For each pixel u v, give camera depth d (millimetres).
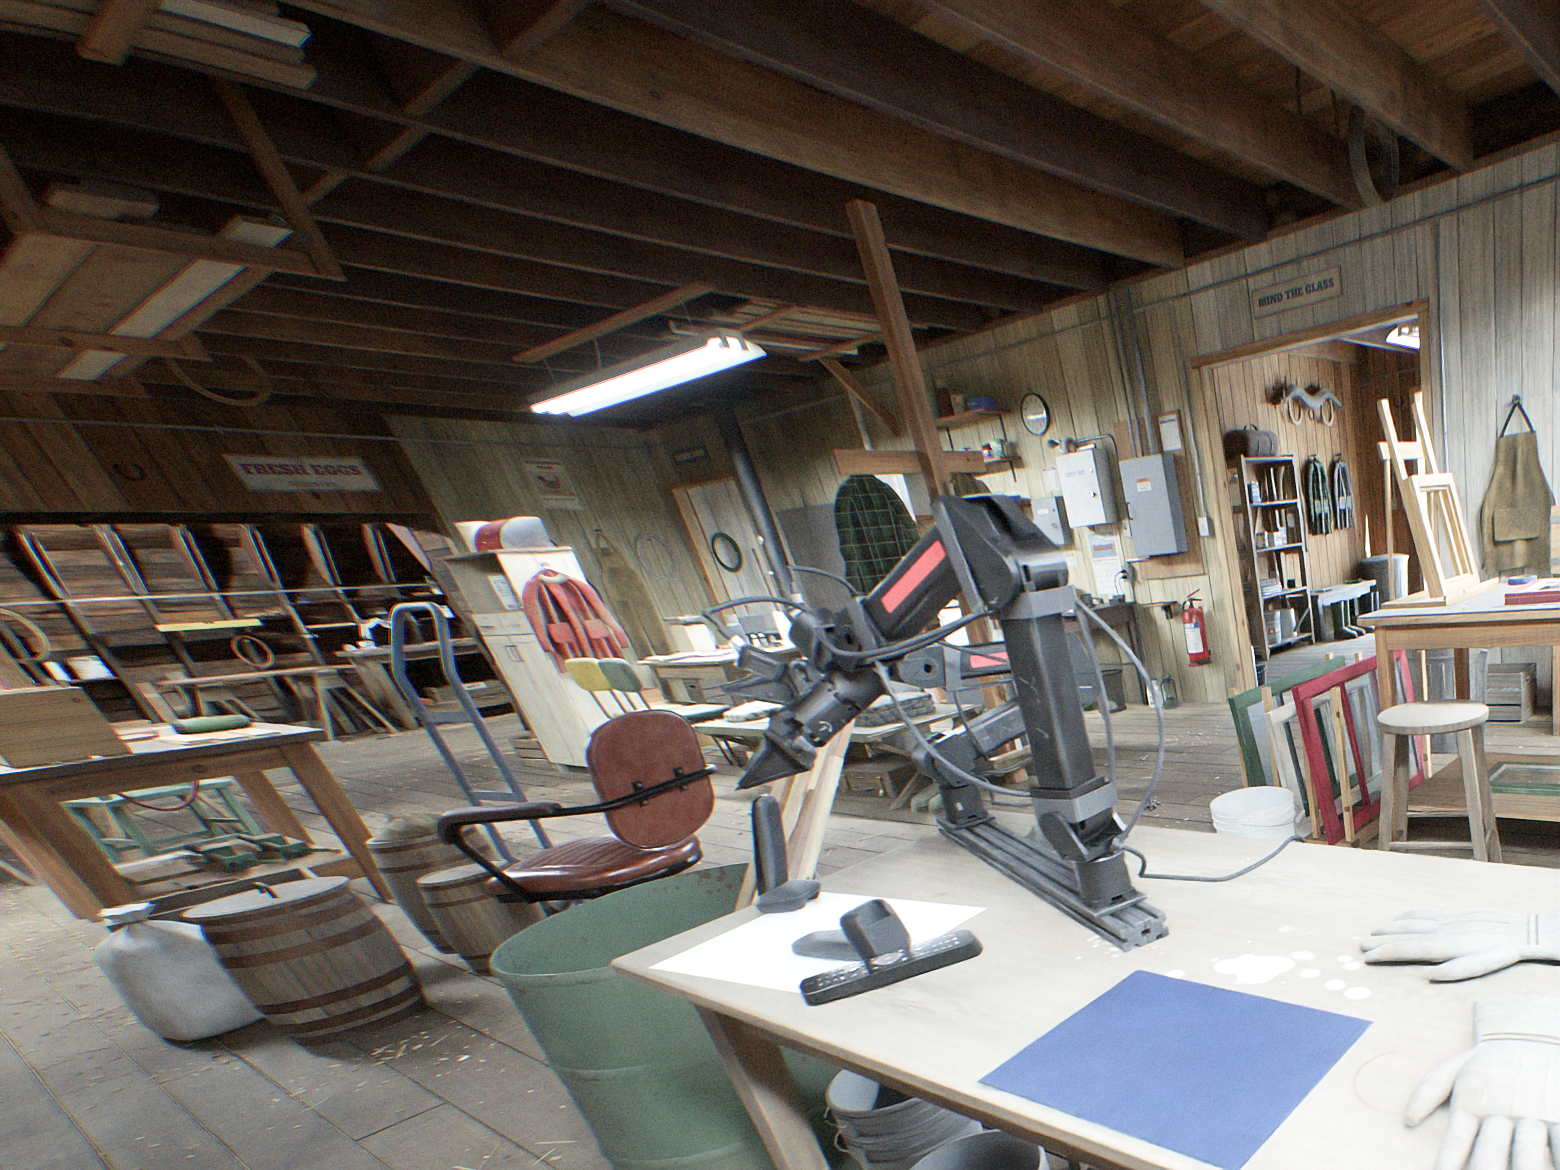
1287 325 5007
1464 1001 799
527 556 5707
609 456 8580
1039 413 6112
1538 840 3194
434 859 3219
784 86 3343
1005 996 909
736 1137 1641
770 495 8088
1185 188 4299
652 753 2607
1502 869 1069
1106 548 6332
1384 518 9987
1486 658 4336
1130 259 5360
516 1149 2100
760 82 3279
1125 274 5417
